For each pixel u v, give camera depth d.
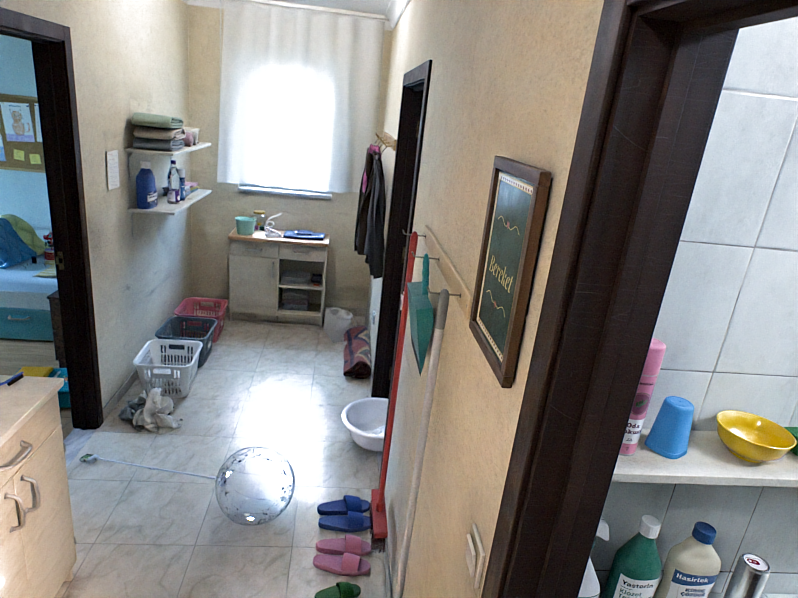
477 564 1.028
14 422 1.628
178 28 4.060
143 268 3.696
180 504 2.624
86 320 2.891
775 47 0.856
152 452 2.972
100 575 2.201
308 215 4.878
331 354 4.382
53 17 2.371
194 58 4.367
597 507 0.843
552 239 0.805
